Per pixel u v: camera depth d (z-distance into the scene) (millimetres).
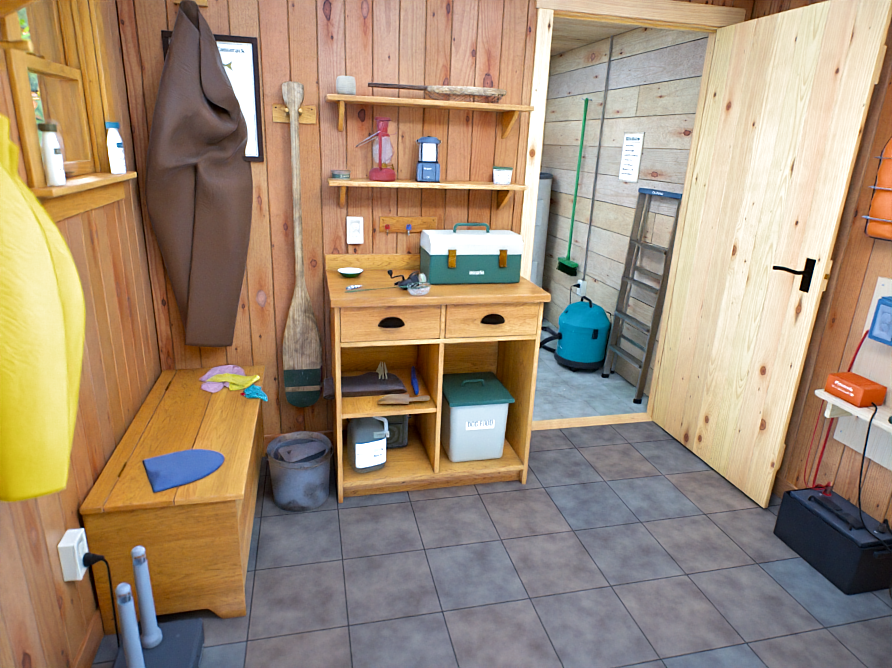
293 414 2737
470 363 2842
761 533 2313
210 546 1708
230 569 1748
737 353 2571
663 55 3292
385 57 2339
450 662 1682
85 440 1668
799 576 2084
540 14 2409
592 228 4186
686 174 2931
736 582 2042
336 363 2198
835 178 2069
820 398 2349
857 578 1977
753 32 2408
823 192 2118
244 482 1721
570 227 4407
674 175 3232
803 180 2200
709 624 1855
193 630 1633
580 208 4358
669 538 2261
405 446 2669
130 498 1624
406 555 2110
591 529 2296
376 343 2209
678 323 2965
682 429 2967
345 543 2159
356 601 1890
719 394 2692
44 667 1372
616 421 3214
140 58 2151
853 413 2025
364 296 2139
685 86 3112
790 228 2267
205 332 2402
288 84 2207
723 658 1732
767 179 2369
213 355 2561
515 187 2429
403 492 2488
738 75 2498
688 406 2913
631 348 3730
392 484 2472
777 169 2316
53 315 1128
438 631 1787
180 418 2089
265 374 2644
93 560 1520
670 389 3051
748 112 2452
